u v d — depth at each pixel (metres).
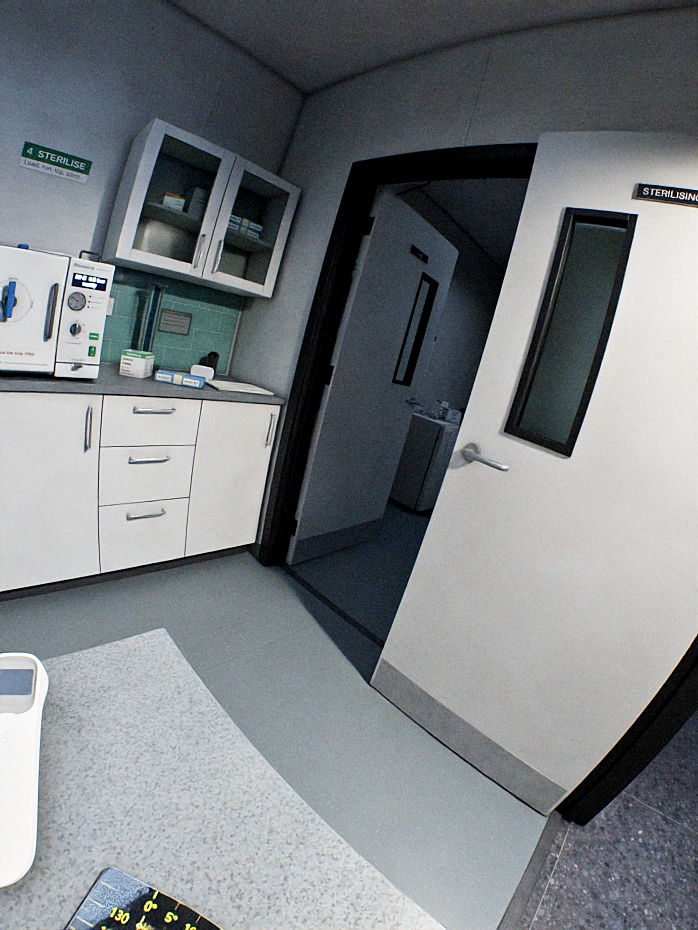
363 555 2.497
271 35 1.195
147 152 1.105
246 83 1.425
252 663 1.379
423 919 0.140
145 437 1.386
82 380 1.152
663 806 0.978
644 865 0.760
